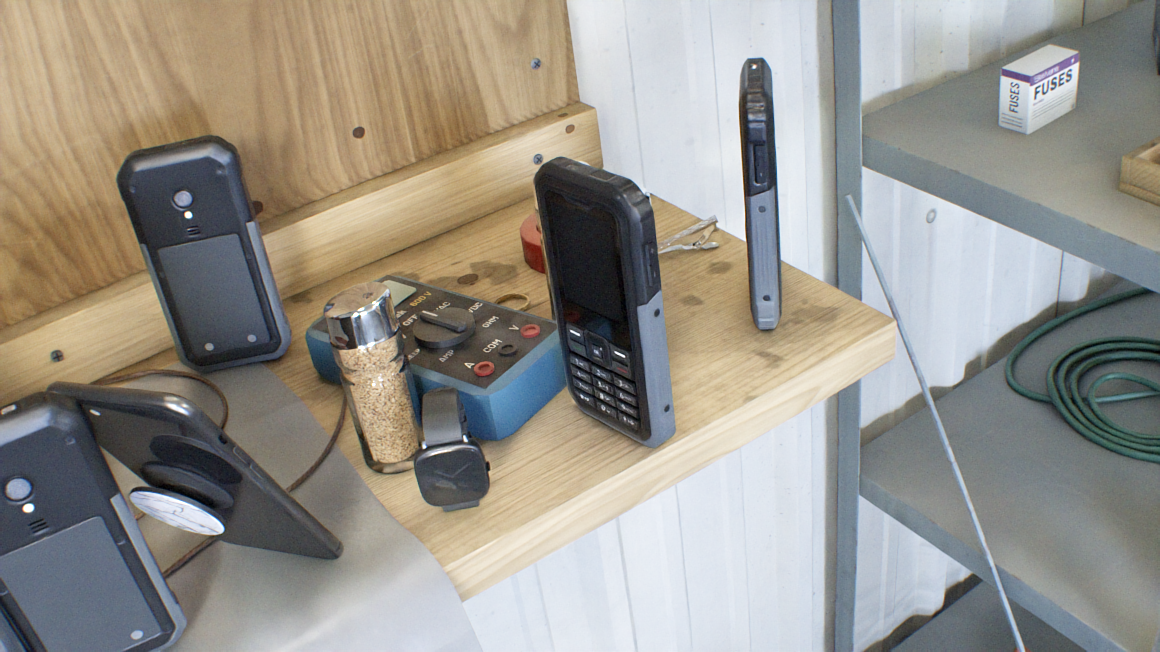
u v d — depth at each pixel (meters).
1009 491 1.062
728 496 1.087
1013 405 1.169
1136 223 0.750
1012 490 1.062
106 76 0.579
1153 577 0.944
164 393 0.369
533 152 0.735
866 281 1.082
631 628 1.060
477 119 0.724
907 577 1.368
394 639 0.452
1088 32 1.065
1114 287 1.329
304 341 0.633
